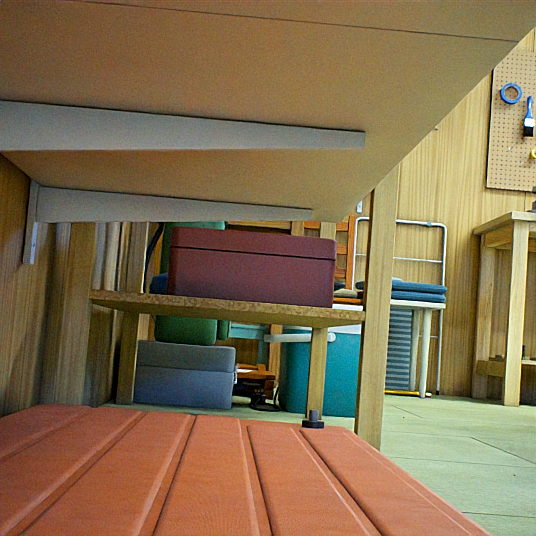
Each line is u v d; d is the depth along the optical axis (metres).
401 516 0.705
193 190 1.386
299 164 1.120
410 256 5.015
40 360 1.663
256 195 1.386
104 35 0.685
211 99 0.846
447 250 5.027
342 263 4.996
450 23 0.604
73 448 0.945
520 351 4.366
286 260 1.788
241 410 2.788
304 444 1.189
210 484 0.785
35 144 0.907
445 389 4.968
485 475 1.704
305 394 2.854
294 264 1.788
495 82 5.084
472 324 5.001
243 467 0.908
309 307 1.693
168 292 1.779
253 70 0.744
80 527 0.577
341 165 1.105
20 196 1.405
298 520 0.656
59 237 1.748
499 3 0.563
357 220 4.989
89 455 0.915
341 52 0.681
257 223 3.438
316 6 0.592
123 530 0.578
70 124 0.910
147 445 1.019
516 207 5.062
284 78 0.760
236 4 0.600
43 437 1.045
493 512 1.300
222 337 2.921
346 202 1.384
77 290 1.675
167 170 1.233
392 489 0.839
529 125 5.021
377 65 0.705
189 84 0.801
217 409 2.753
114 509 0.643
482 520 1.229
